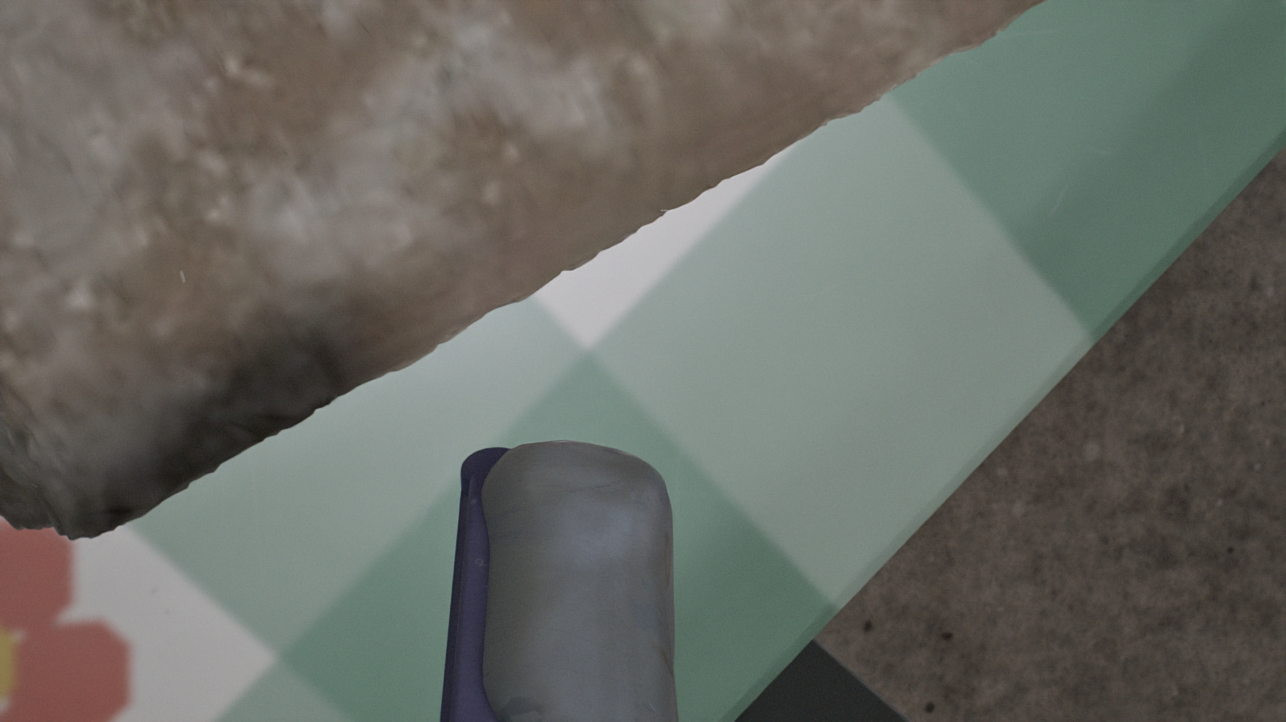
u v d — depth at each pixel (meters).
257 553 0.306
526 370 0.316
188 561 0.303
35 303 0.171
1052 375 0.348
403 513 0.313
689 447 0.327
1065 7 0.338
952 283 0.338
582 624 0.123
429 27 0.180
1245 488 1.262
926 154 0.333
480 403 0.314
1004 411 0.345
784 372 0.330
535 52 0.182
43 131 0.170
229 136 0.175
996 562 1.210
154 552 0.301
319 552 0.309
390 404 0.309
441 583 0.316
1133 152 0.346
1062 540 1.223
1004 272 0.341
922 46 0.195
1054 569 1.224
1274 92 0.354
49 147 0.170
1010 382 0.345
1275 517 1.273
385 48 0.178
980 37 0.196
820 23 0.191
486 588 0.127
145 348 0.175
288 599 0.309
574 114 0.183
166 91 0.173
